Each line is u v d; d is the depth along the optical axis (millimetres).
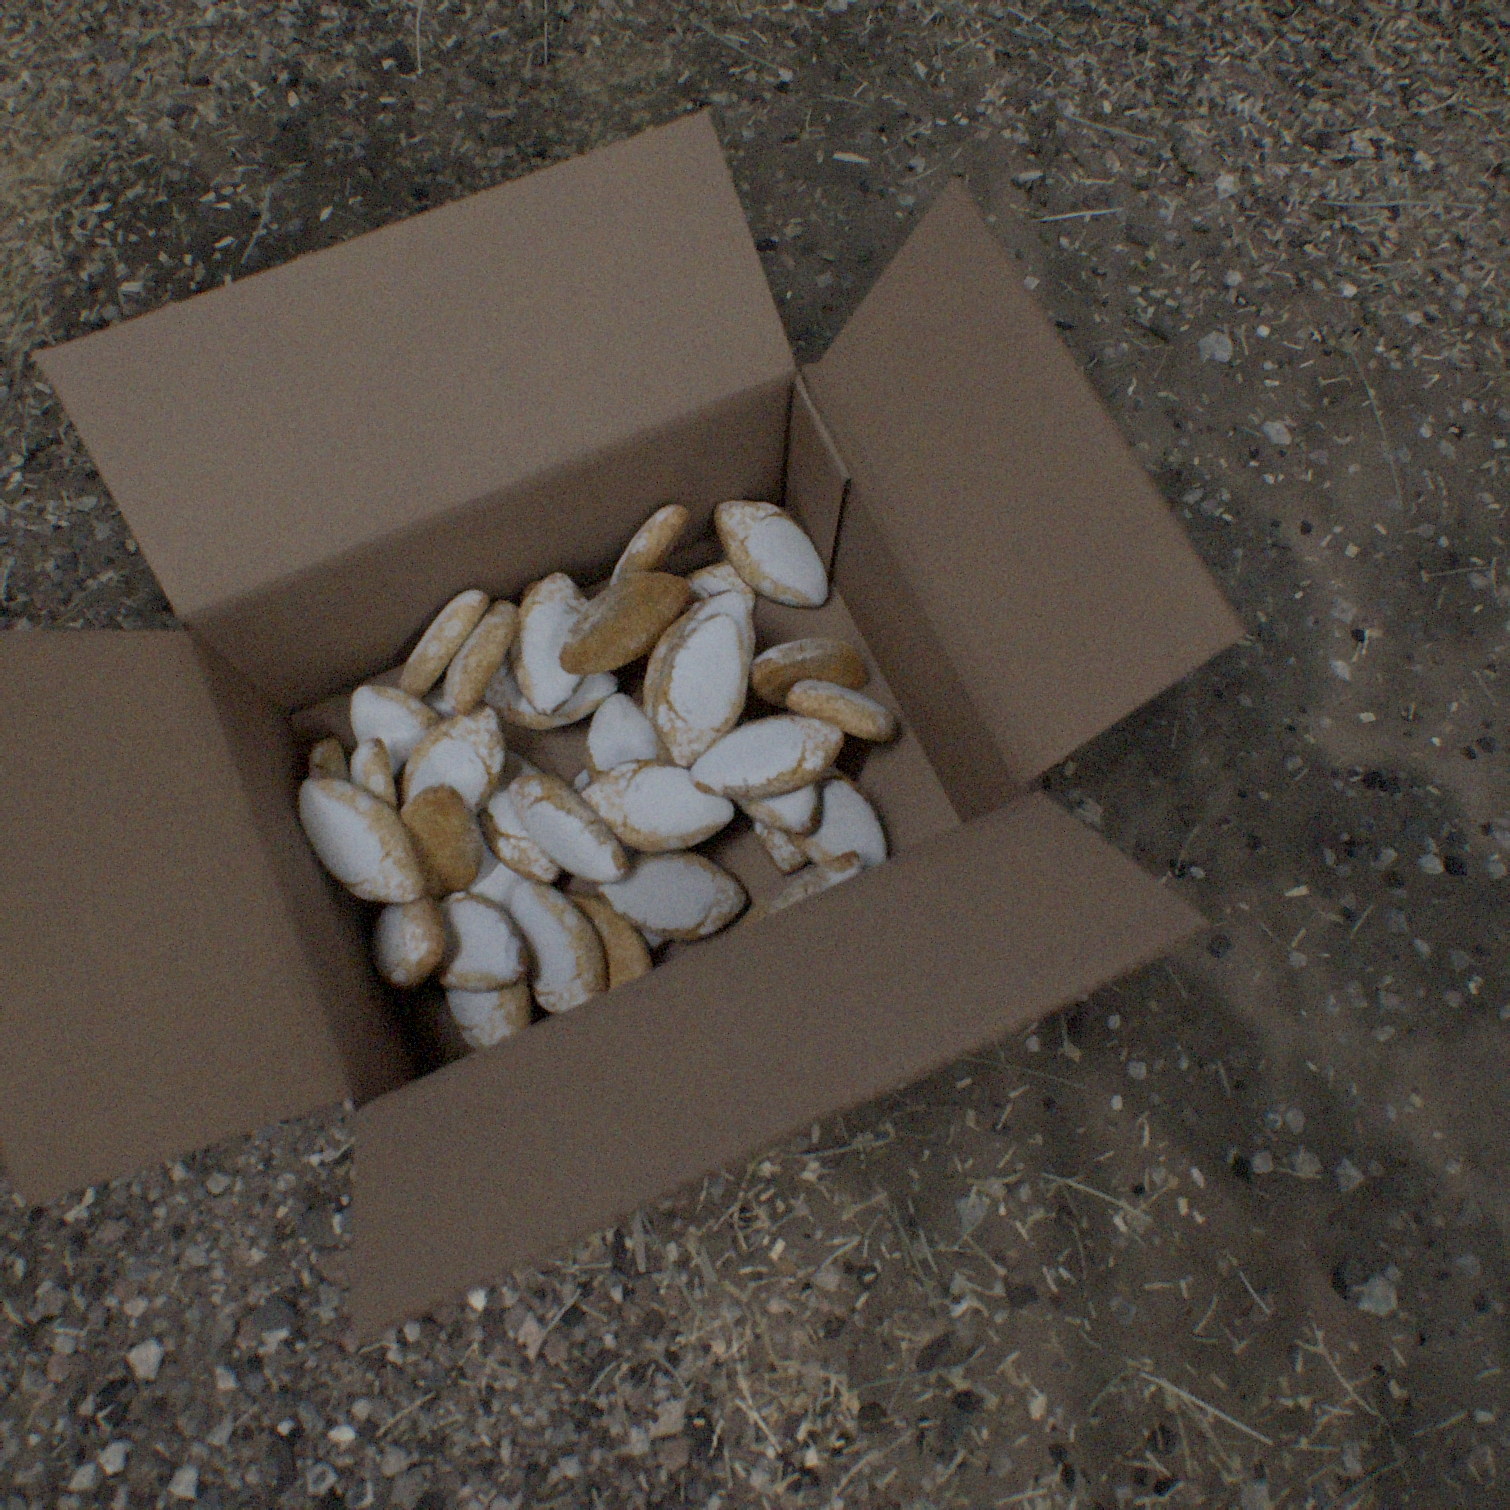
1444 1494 564
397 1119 461
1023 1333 583
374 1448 565
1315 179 787
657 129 540
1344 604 697
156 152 783
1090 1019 627
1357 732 675
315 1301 584
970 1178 603
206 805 503
